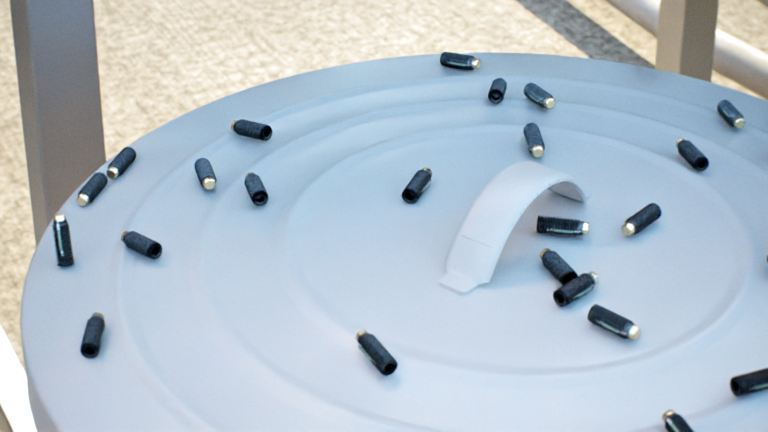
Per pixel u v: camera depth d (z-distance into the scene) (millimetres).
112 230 617
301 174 634
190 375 542
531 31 2117
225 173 643
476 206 576
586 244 591
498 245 568
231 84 2002
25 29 741
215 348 552
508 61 731
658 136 660
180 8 2174
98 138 778
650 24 2015
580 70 722
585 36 2106
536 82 707
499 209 573
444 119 669
